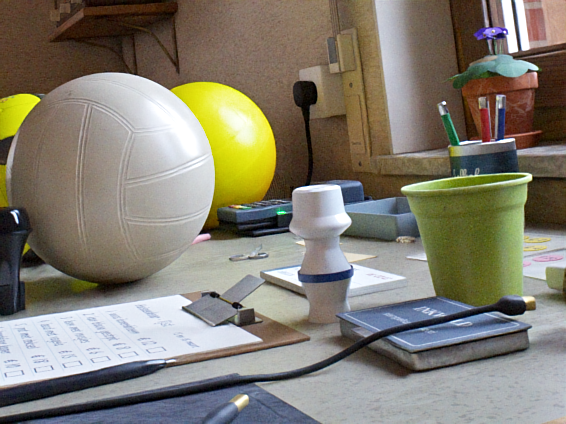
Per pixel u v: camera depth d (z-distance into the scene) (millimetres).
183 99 1274
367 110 1397
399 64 1358
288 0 1644
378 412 435
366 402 452
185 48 2212
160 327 664
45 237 849
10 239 793
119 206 828
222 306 685
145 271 876
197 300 729
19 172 862
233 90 1316
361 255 916
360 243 1007
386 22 1360
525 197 638
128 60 2728
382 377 492
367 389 474
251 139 1256
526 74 1120
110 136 840
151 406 476
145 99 880
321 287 639
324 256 645
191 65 2177
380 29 1355
